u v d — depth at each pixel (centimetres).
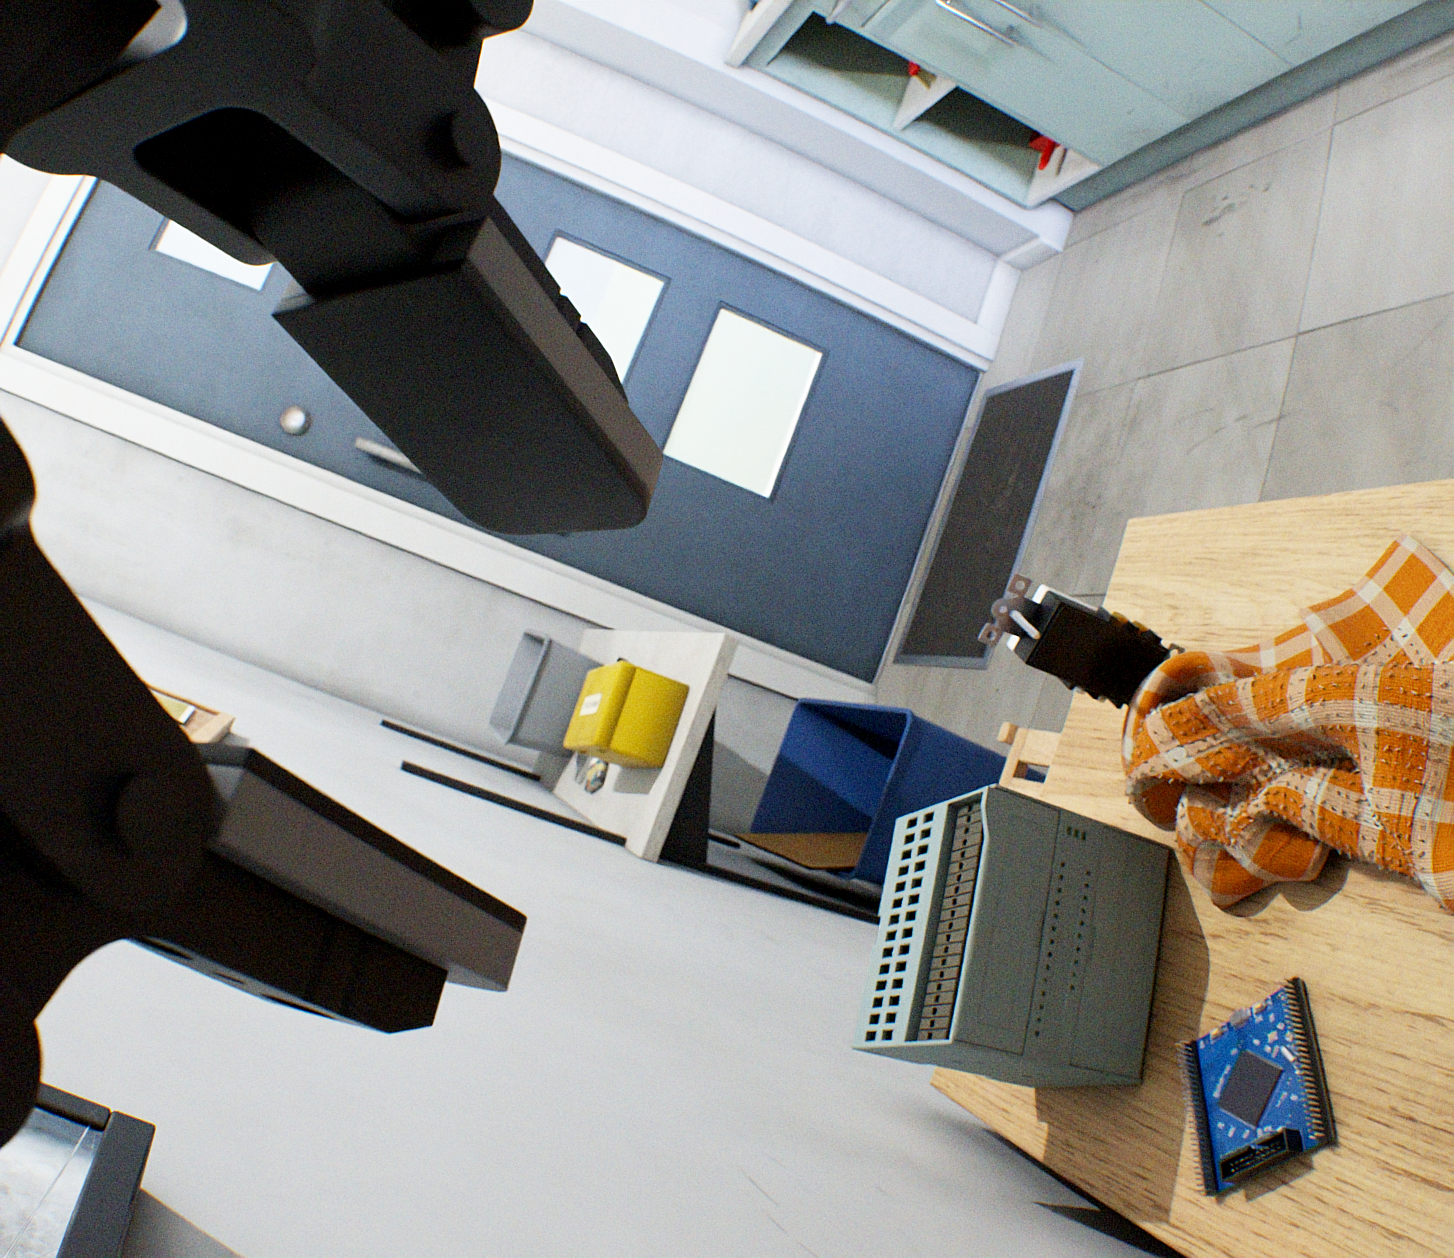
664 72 256.1
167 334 234.0
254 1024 38.2
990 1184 48.8
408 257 9.5
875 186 277.1
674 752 150.8
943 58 222.0
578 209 261.1
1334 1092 36.5
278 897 8.0
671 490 266.0
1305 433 169.8
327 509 240.1
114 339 230.5
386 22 8.3
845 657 277.2
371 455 246.9
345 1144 31.3
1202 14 178.2
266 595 237.7
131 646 163.4
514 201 256.8
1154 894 49.5
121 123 7.9
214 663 197.8
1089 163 242.4
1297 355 177.6
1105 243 253.5
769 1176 41.8
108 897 6.1
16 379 220.3
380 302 9.9
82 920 6.5
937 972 46.9
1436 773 35.8
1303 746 42.7
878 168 268.0
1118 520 211.2
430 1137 34.4
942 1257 37.5
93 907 6.5
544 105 256.9
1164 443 205.9
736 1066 57.9
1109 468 220.4
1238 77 190.5
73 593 6.0
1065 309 260.7
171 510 232.0
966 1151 53.7
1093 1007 46.2
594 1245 30.5
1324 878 41.6
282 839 7.5
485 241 9.6
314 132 8.0
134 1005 34.8
